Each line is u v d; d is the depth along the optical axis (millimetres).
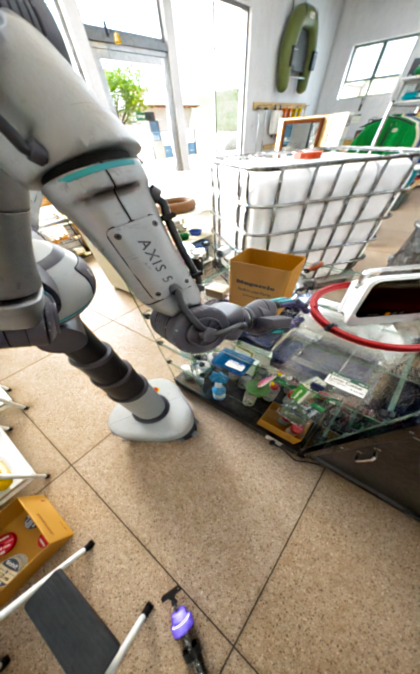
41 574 855
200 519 950
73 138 99
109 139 104
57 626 630
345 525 911
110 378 645
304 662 685
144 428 1017
